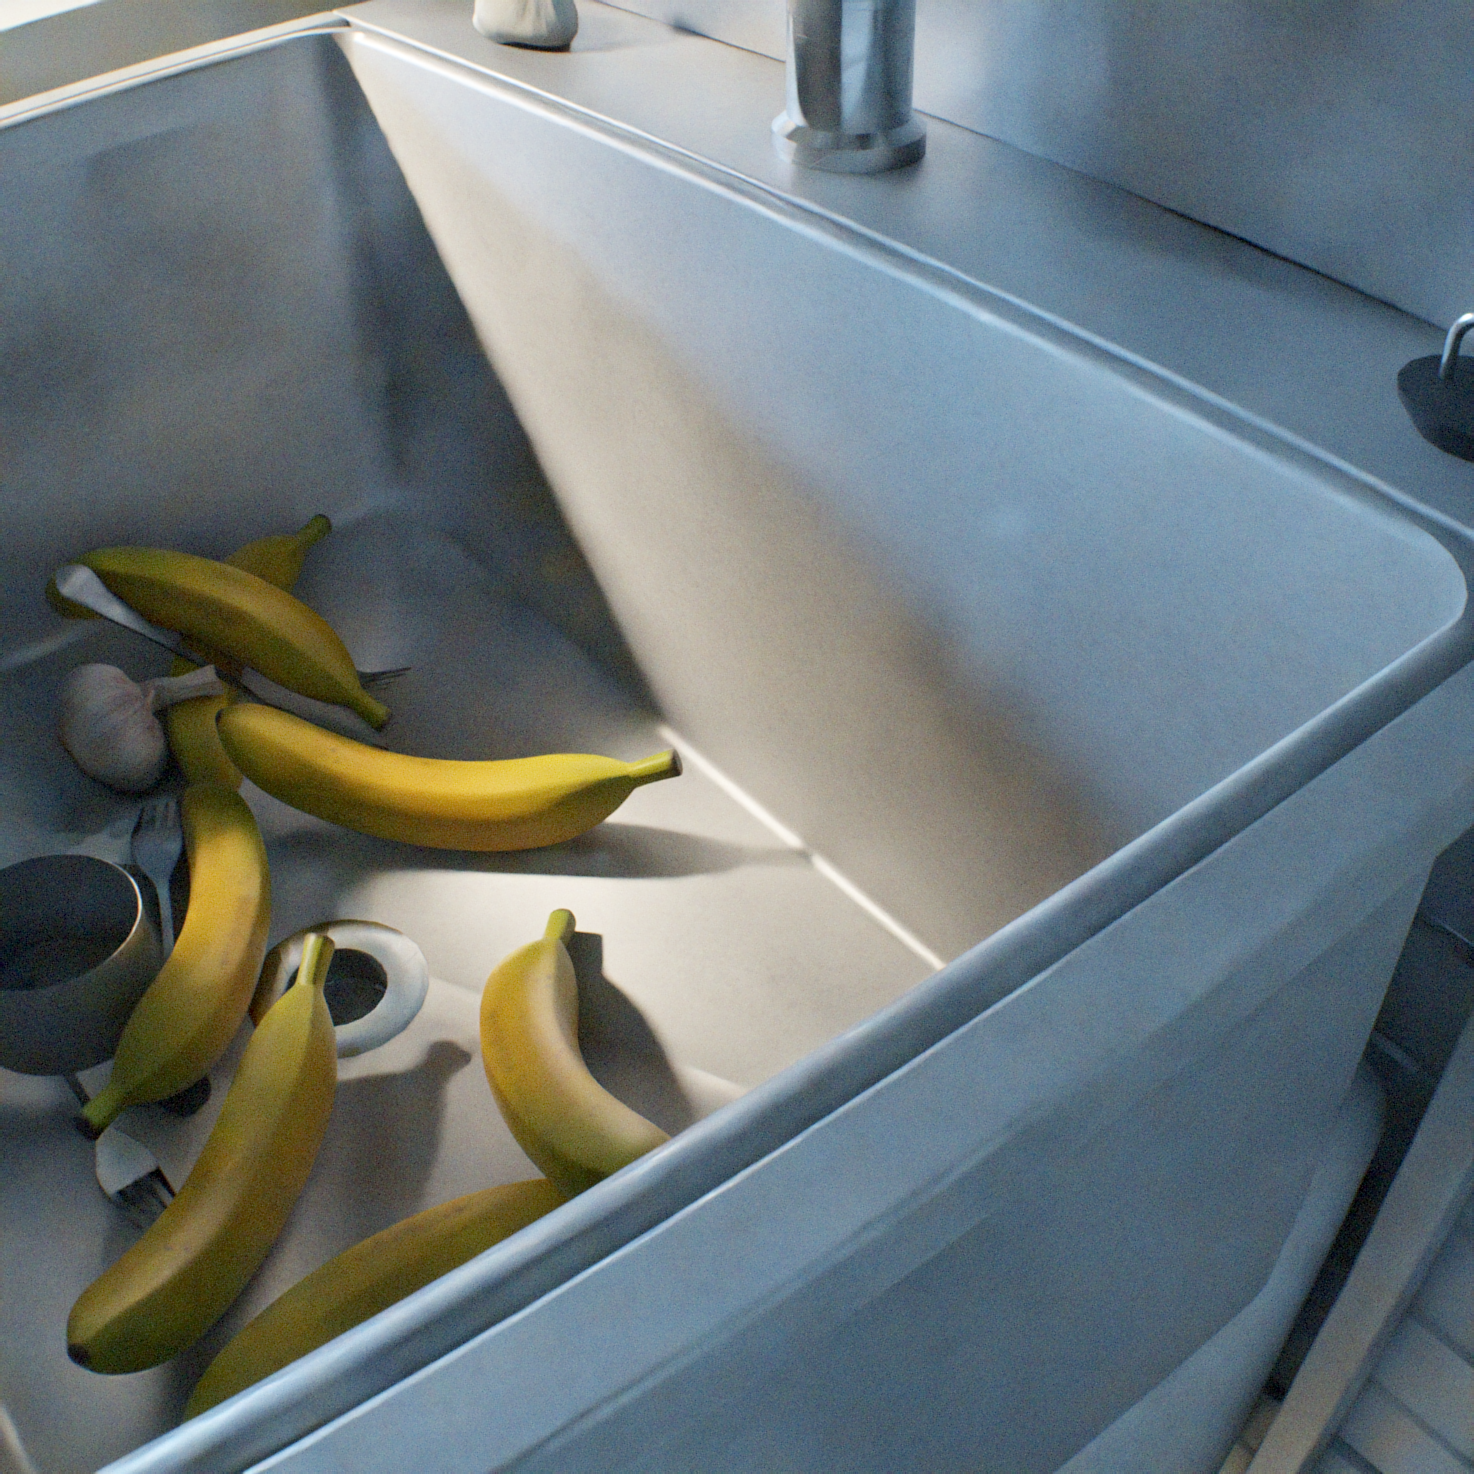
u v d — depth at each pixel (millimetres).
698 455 579
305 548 756
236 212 693
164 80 638
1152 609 427
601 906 610
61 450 697
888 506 502
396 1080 547
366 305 755
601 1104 467
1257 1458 701
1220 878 267
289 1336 438
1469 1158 522
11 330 651
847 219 481
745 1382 217
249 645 667
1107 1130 310
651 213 540
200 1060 526
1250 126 449
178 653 671
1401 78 401
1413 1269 567
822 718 584
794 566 559
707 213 514
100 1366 408
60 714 626
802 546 550
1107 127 493
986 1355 338
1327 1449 720
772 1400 278
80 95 624
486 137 608
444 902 612
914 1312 297
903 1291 288
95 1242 492
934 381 460
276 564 729
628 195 546
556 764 617
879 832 585
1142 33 465
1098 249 464
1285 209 452
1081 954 255
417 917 606
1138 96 478
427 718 696
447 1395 197
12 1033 524
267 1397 196
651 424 597
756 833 639
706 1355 204
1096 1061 238
